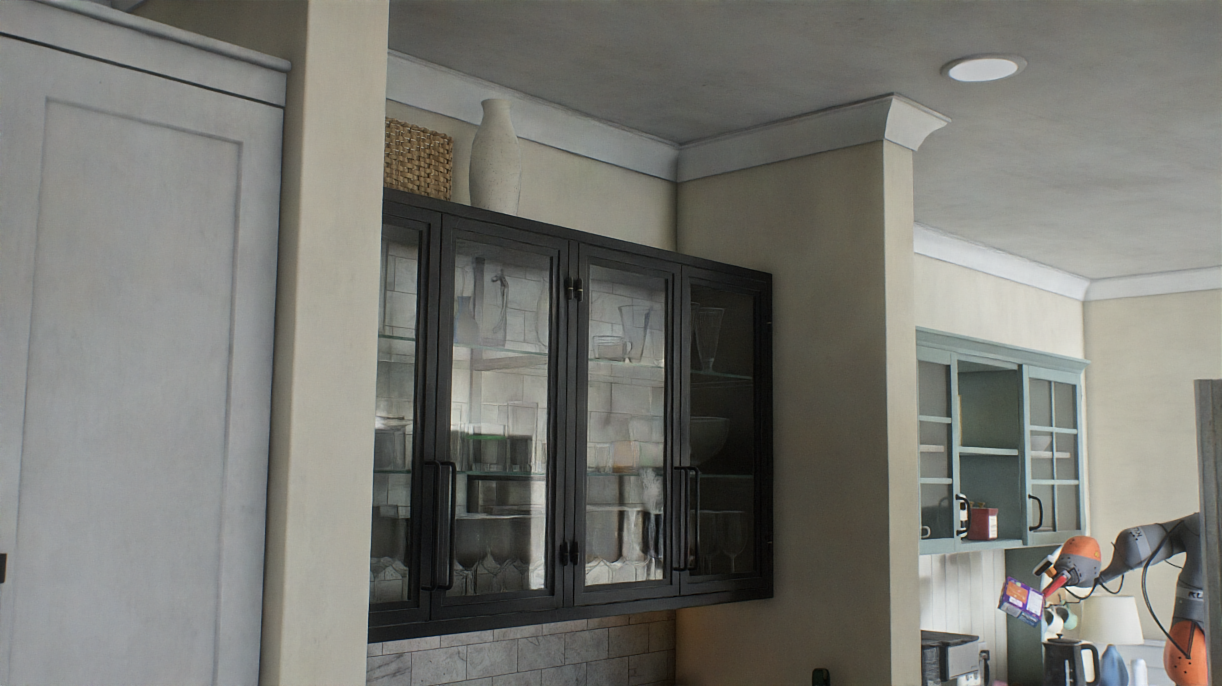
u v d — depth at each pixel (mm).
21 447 1406
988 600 4433
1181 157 3286
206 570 1572
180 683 1535
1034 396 4532
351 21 1737
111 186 1514
